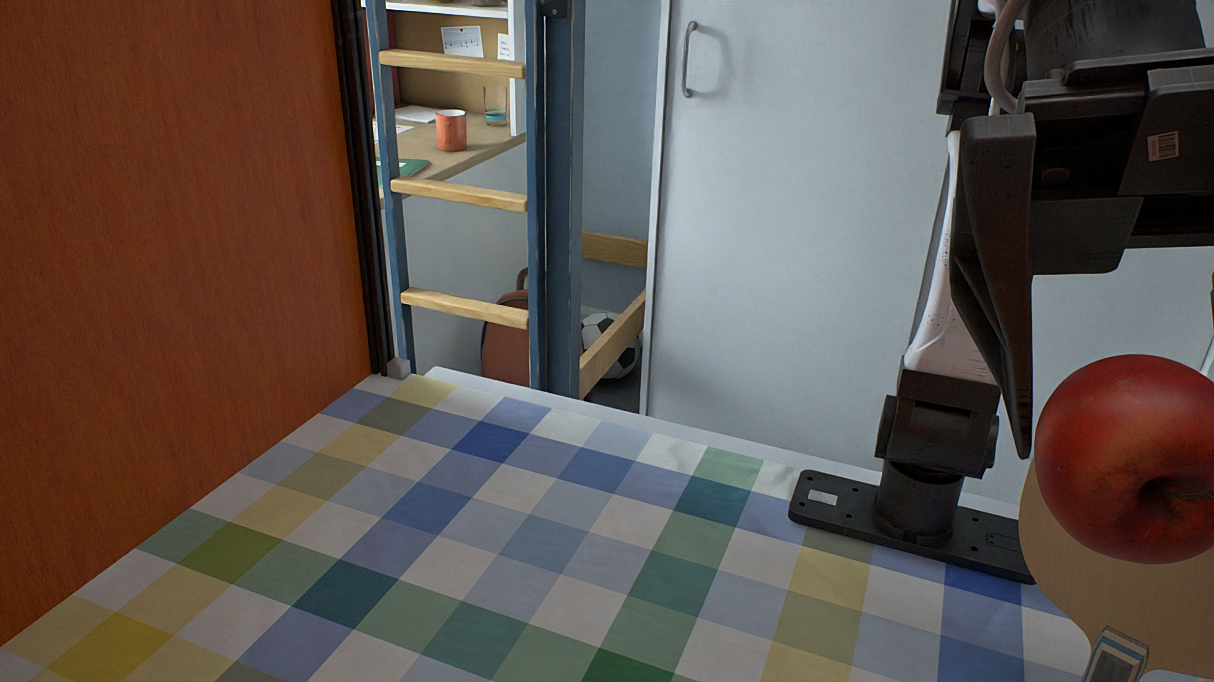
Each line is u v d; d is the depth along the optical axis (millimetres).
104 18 569
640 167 2663
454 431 842
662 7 1803
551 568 672
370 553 682
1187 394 259
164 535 695
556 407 893
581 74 1618
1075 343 1795
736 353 2088
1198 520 264
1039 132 301
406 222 2035
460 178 2223
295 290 797
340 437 827
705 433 856
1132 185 289
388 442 822
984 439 621
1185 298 1680
